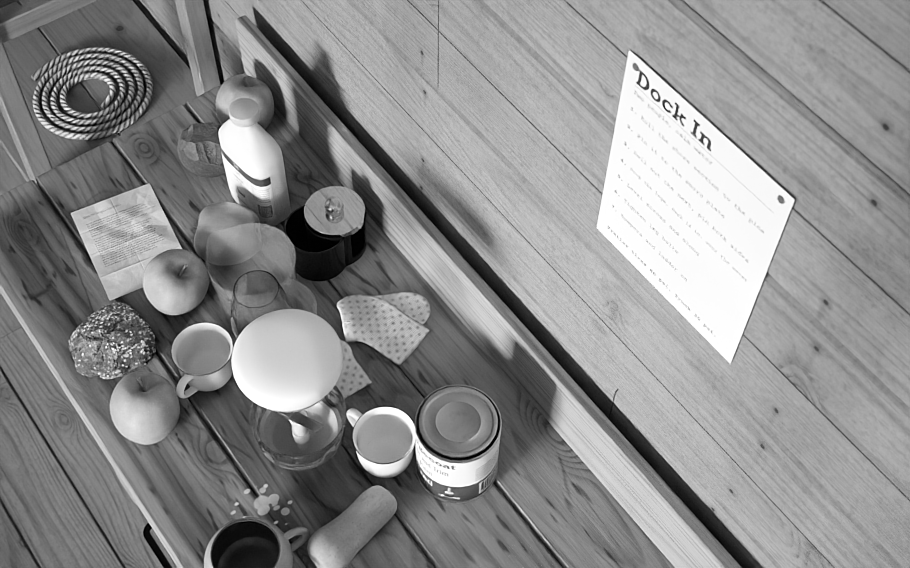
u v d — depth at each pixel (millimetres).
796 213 1093
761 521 1441
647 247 1334
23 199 1929
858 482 1229
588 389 1664
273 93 2009
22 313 1816
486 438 1575
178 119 2023
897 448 1145
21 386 2770
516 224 1589
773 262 1159
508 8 1329
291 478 1679
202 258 1832
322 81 1914
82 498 2629
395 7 1563
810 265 1114
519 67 1375
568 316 1599
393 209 1816
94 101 2424
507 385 1763
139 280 1849
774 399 1281
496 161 1544
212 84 2330
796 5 961
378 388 1757
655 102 1182
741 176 1127
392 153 1823
